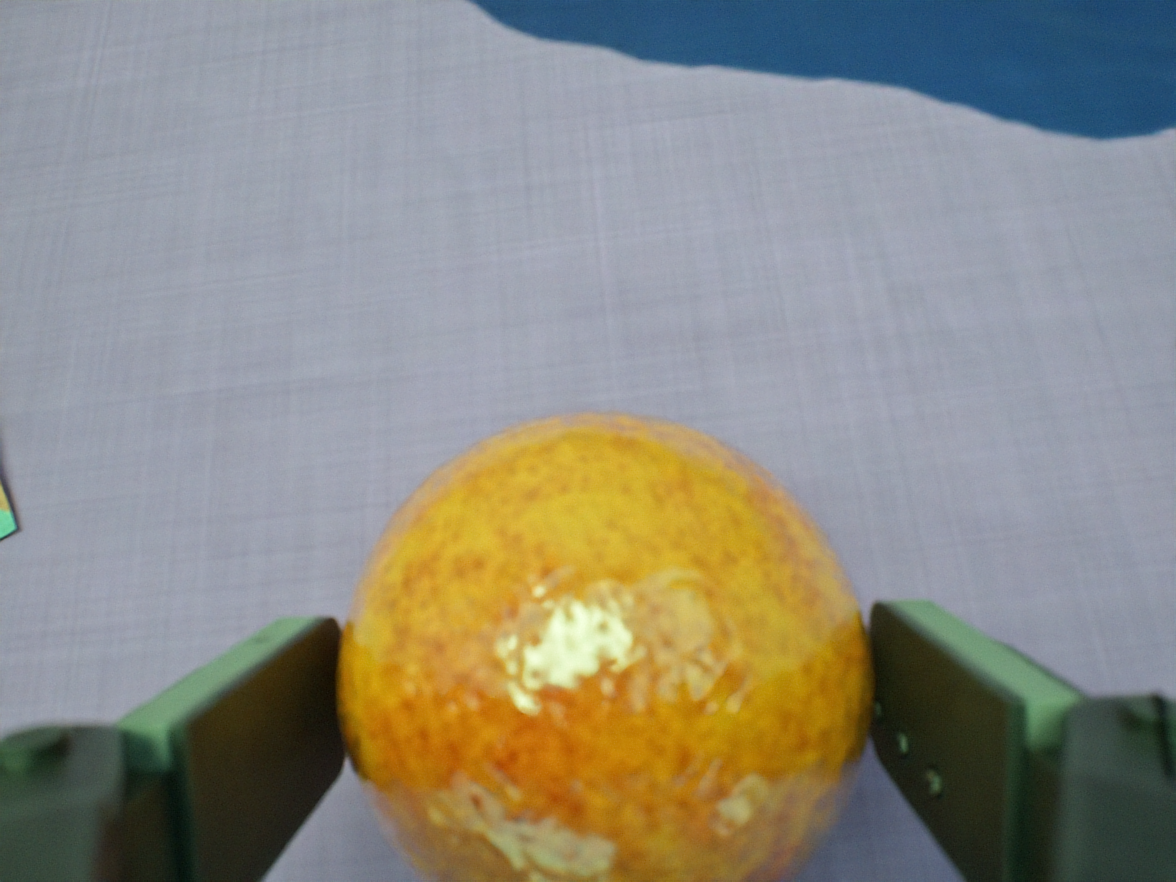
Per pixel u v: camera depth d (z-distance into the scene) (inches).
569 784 2.79
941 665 3.08
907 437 5.91
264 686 3.12
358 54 7.47
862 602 5.55
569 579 2.97
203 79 7.52
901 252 6.40
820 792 3.16
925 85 6.91
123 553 6.04
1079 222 6.38
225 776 2.78
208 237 6.92
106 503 6.18
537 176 6.88
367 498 6.05
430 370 6.36
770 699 2.96
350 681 3.37
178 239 6.94
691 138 6.90
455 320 6.48
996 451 5.83
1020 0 7.15
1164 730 2.13
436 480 3.71
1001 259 6.32
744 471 3.69
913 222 6.48
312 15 7.68
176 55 7.64
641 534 3.09
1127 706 2.23
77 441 6.38
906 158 6.69
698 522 3.20
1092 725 2.24
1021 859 2.57
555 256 6.61
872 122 6.82
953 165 6.63
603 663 2.84
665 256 6.54
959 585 5.54
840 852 5.06
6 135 7.48
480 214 6.80
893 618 3.63
